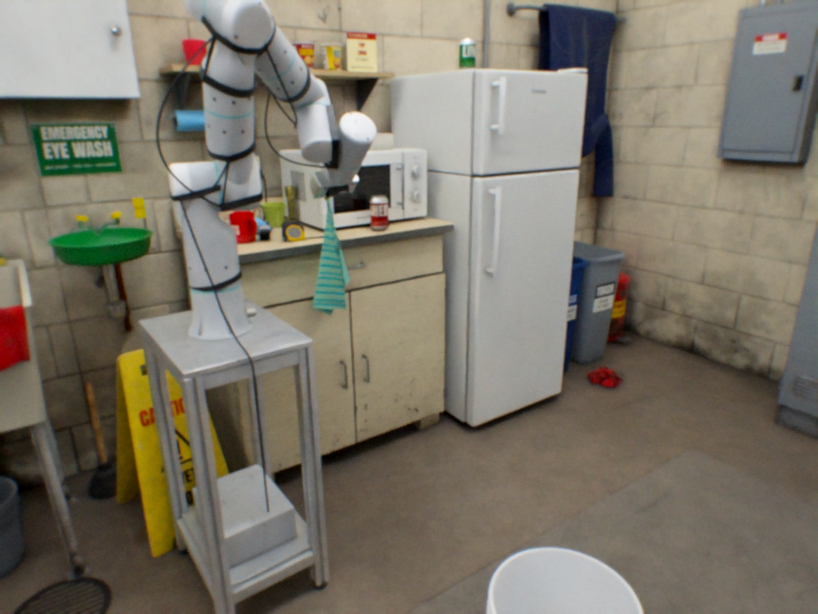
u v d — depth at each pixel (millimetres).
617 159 3365
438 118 2200
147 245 1821
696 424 2479
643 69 3126
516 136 2111
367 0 2348
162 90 2006
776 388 2791
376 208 2016
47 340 2002
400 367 2263
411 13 2477
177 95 2033
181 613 1564
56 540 1840
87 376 2108
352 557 1755
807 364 2310
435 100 2194
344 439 2195
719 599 1590
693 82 2917
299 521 1710
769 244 2763
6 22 1605
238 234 1856
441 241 2216
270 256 1797
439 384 2410
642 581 1654
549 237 2357
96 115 1913
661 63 3036
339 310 2032
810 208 2591
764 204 2747
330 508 1975
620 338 3335
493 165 2083
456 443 2356
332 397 2112
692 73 2912
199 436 1289
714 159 2902
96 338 2092
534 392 2568
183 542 1758
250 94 1207
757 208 2777
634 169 3285
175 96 2034
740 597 1596
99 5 1716
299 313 1943
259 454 1842
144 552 1785
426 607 1575
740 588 1626
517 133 2110
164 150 2059
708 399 2692
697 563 1717
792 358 2353
